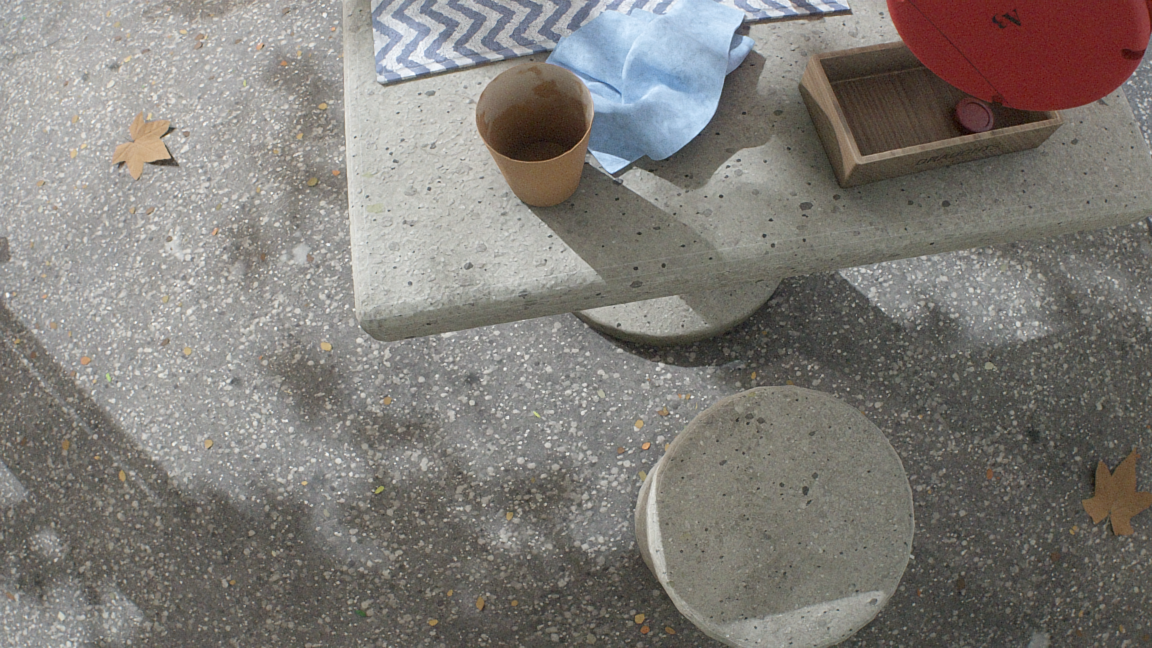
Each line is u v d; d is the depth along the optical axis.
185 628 1.150
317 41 1.459
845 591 0.762
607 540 1.200
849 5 0.607
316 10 1.482
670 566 0.771
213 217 1.353
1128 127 0.580
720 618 0.756
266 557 1.187
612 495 1.220
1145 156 0.573
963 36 0.398
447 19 0.596
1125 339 1.290
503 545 1.198
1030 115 0.564
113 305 1.306
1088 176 0.566
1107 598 1.160
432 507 1.213
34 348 1.282
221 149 1.393
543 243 0.547
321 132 1.400
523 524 1.207
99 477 1.218
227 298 1.309
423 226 0.550
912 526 0.783
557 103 0.517
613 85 0.566
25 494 1.205
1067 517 1.201
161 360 1.277
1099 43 0.343
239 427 1.246
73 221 1.355
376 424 1.250
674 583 0.767
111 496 1.209
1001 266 1.327
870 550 0.774
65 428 1.241
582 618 1.167
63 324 1.296
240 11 1.486
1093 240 1.344
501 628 1.162
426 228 0.550
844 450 0.803
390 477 1.226
